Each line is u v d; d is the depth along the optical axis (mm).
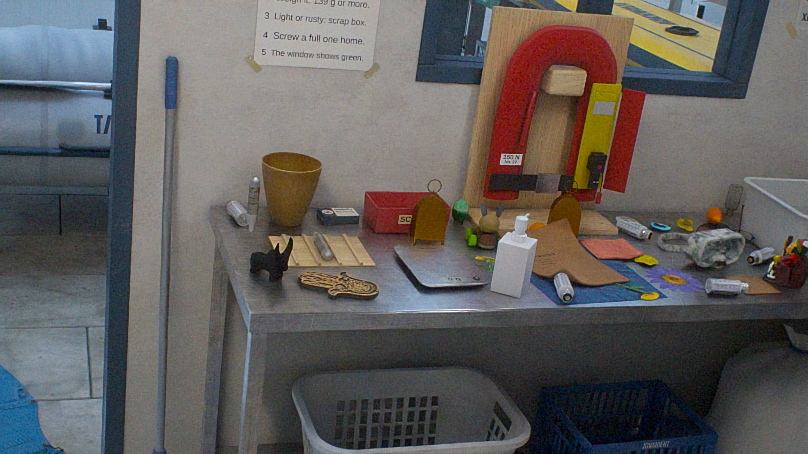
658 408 3156
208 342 2770
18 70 4818
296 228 2605
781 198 3010
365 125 2715
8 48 4826
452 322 2301
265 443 2997
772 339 3425
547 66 2693
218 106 2581
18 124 3906
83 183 4105
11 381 3442
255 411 2276
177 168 2610
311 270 2383
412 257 2483
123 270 2666
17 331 3761
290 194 2544
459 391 2956
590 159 2795
